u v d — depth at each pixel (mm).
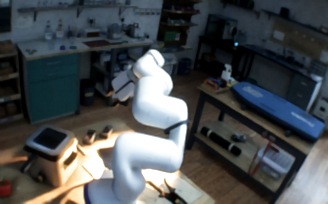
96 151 1414
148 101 628
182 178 1338
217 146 2705
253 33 4756
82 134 1525
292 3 3943
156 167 603
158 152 596
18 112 2914
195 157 2866
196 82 4807
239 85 2528
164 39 4315
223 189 2466
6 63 2617
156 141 612
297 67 3788
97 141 1494
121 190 627
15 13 2575
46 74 2622
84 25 3332
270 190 2211
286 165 2387
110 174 1157
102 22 3502
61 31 2956
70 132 1189
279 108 2230
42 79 2634
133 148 584
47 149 1051
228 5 5018
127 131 1635
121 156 576
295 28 4018
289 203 2352
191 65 5056
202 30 5065
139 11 3803
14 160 1203
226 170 2736
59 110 2982
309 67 4020
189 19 4642
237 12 4903
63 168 1109
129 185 598
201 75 5183
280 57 4211
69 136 1161
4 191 953
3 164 1155
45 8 2668
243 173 2432
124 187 602
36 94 2663
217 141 2714
